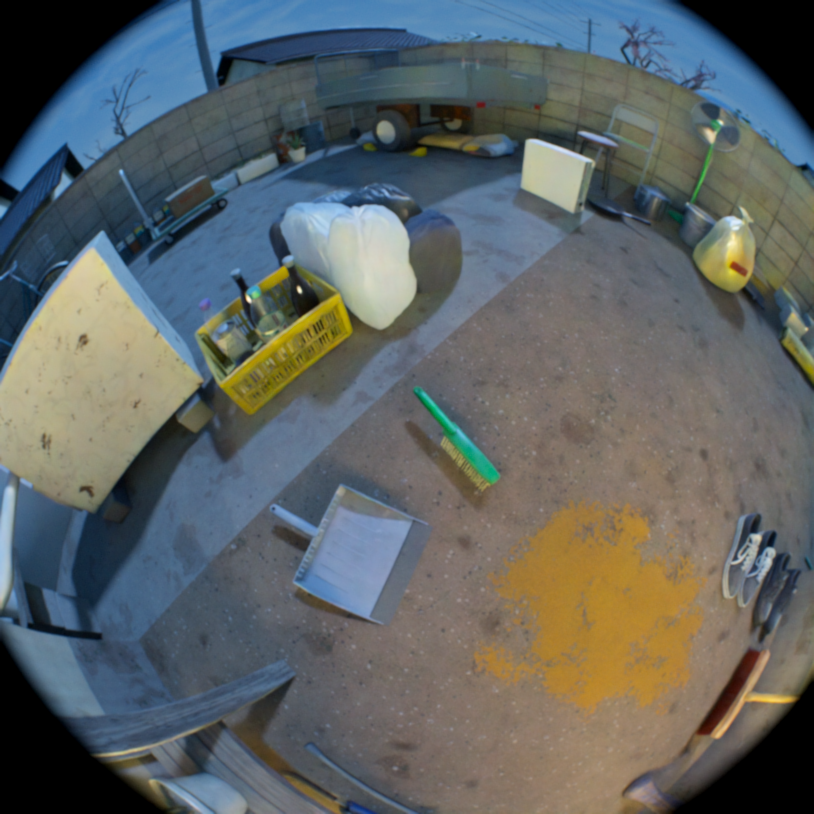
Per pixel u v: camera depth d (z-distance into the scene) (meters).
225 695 0.243
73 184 0.715
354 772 0.296
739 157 0.676
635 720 0.288
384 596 0.540
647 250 1.137
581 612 0.484
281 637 0.492
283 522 0.630
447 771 0.299
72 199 0.817
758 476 0.542
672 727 0.218
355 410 0.766
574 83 1.275
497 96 1.232
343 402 0.780
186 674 0.396
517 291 0.957
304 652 0.477
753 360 0.773
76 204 0.898
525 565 0.557
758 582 0.339
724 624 0.352
